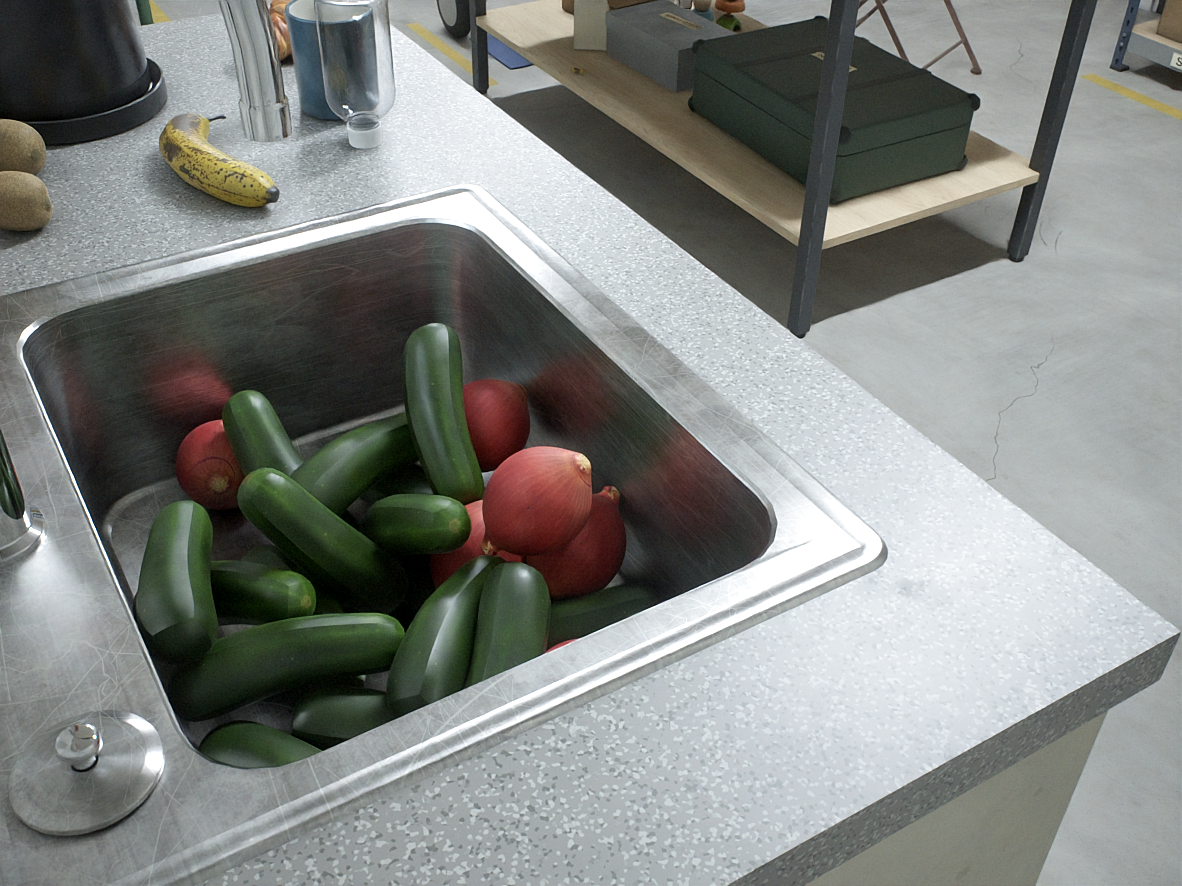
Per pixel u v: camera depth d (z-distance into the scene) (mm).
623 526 879
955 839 659
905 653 648
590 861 549
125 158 1091
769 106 2600
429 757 587
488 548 837
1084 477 2192
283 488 814
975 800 643
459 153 1110
